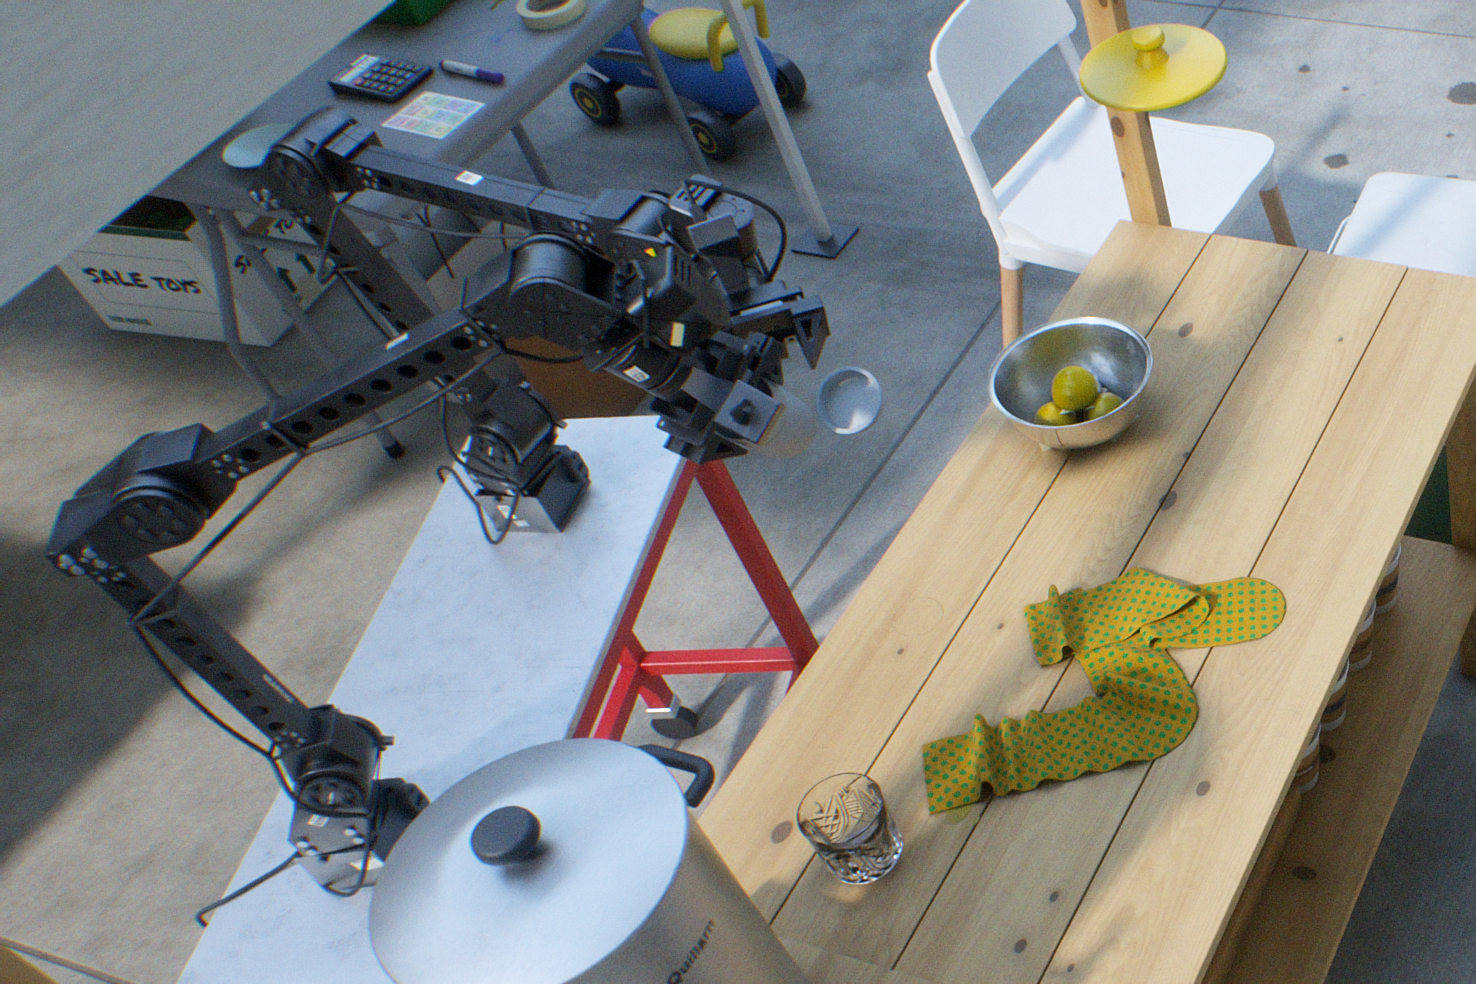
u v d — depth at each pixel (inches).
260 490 131.64
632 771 48.36
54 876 108.94
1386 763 91.17
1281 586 75.57
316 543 127.25
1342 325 86.86
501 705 78.65
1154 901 65.51
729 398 57.69
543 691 79.01
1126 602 75.10
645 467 88.53
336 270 75.25
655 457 88.98
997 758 70.40
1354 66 158.32
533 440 82.08
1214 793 68.58
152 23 41.89
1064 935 65.11
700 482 93.27
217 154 110.41
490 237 69.55
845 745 71.67
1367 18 163.59
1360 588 75.13
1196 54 76.45
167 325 144.45
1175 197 116.39
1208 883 65.85
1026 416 82.76
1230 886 65.68
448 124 110.53
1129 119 88.62
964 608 76.21
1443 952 97.59
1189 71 75.59
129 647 121.72
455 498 88.13
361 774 68.56
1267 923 85.36
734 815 69.75
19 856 110.21
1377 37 161.25
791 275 144.20
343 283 75.80
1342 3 165.73
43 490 133.66
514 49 116.19
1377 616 97.94
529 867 45.90
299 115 112.77
